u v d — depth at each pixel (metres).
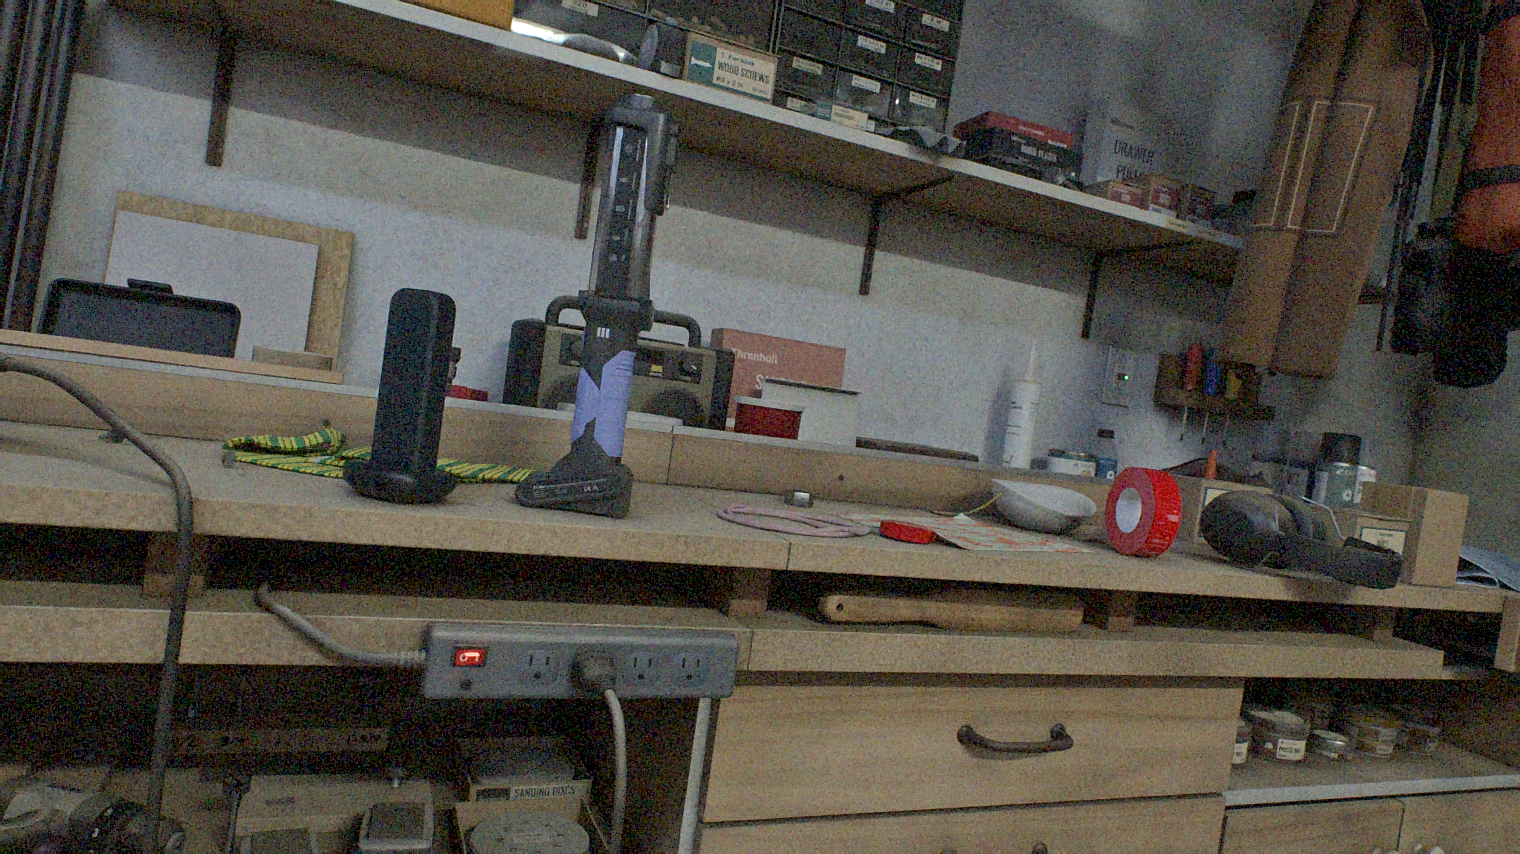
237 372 0.937
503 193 1.397
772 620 0.893
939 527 1.054
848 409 1.498
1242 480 1.789
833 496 1.208
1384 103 1.337
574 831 1.058
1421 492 1.171
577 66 1.171
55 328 1.061
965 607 0.960
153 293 1.096
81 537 0.839
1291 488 1.839
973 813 1.042
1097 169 1.731
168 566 0.696
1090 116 1.763
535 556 1.037
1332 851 1.294
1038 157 1.567
